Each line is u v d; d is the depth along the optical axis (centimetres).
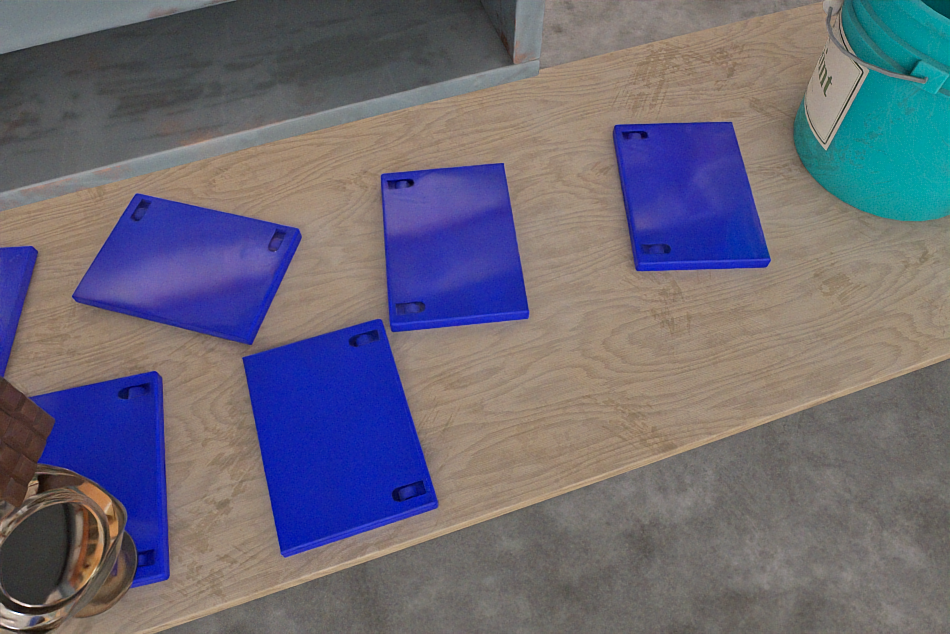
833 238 76.3
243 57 20.0
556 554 82.0
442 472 64.3
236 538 61.5
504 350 70.1
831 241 76.2
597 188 79.7
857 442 88.2
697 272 74.3
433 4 21.0
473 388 68.2
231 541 61.4
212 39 20.3
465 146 82.8
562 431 66.1
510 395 67.8
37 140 18.5
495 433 66.0
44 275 74.6
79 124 18.8
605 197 79.1
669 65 89.1
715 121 84.5
